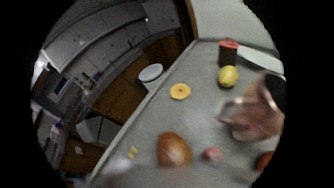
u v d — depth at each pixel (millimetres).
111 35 1168
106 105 879
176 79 317
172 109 241
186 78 298
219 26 304
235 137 114
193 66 327
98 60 1172
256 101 56
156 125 229
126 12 985
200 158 133
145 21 1483
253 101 60
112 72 813
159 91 311
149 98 285
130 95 1127
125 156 198
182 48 1556
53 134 580
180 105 238
